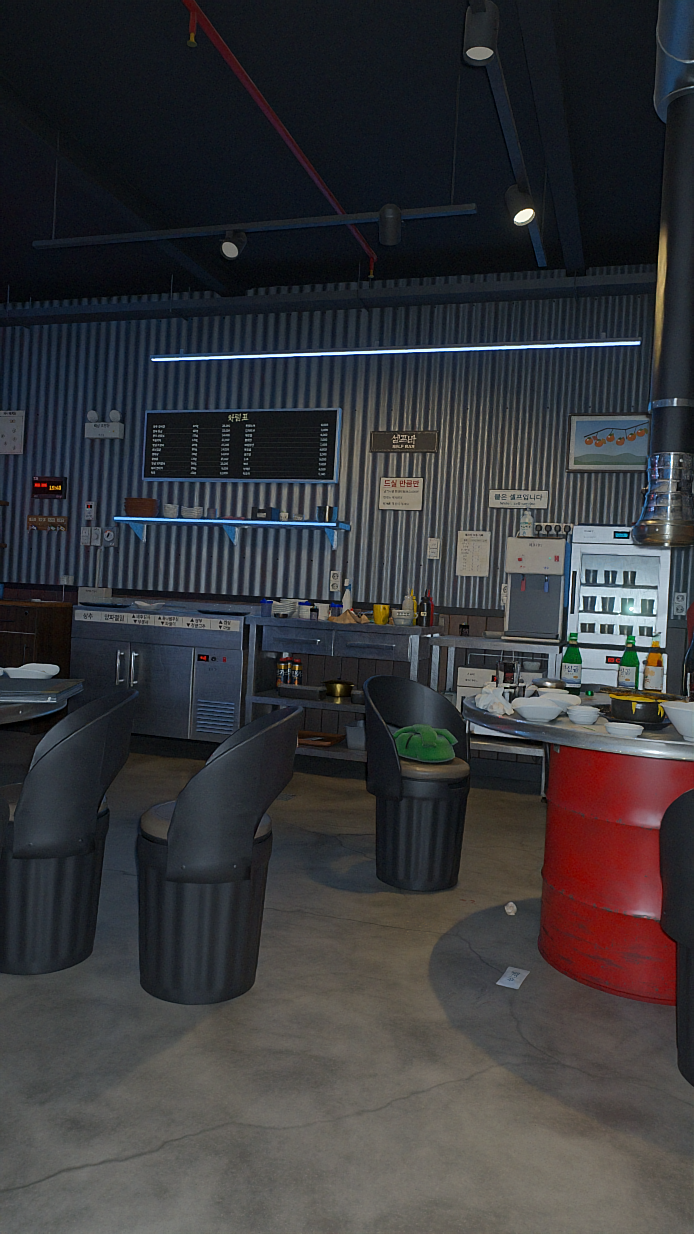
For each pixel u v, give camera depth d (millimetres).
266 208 4409
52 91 3459
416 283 5262
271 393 5548
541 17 2680
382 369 5310
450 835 3044
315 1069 1854
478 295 4914
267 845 2194
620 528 4463
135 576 5831
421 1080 1834
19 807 2153
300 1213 1421
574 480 4967
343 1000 2177
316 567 5446
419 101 3389
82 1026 1980
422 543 5229
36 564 6081
